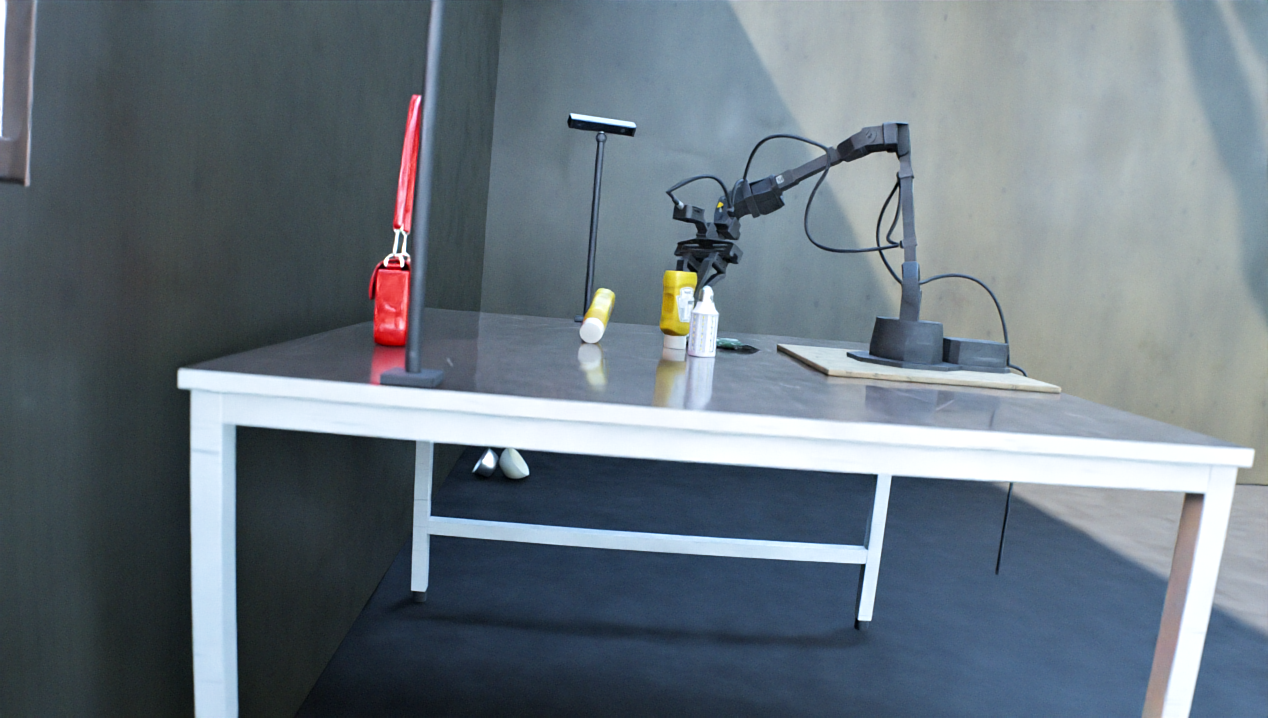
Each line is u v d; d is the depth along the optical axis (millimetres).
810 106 3907
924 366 1405
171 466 973
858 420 896
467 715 1580
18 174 653
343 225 1624
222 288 1086
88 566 801
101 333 802
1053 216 4036
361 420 877
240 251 1136
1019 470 903
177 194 938
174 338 961
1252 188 4077
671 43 3836
